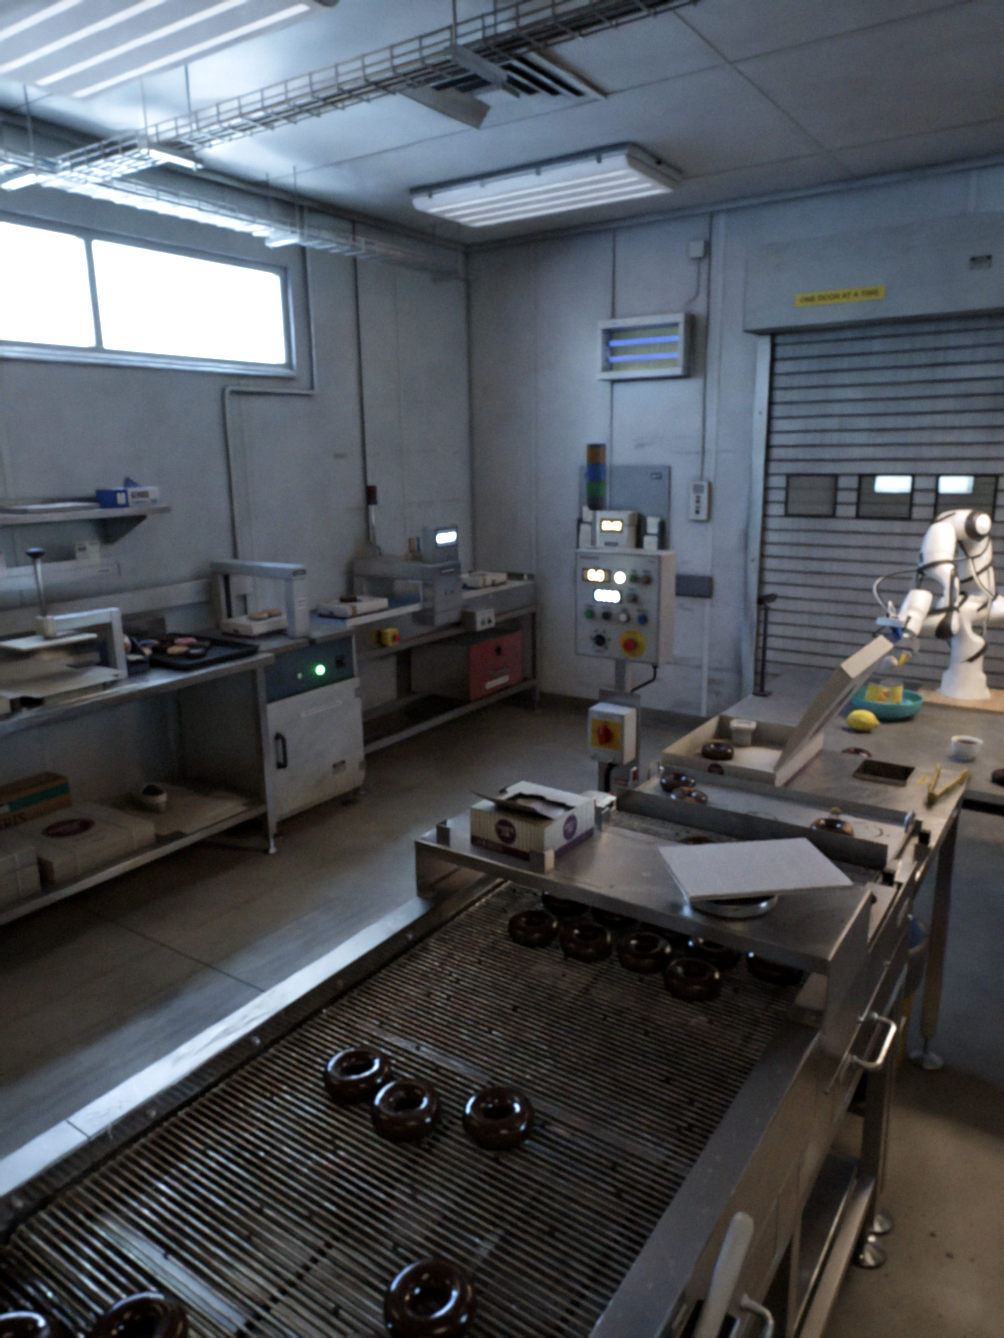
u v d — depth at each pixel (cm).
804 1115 124.7
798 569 502.5
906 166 432.3
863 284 431.6
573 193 435.9
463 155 404.8
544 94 334.5
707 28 285.4
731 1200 99.5
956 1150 230.2
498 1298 92.9
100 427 395.1
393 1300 89.6
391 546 560.7
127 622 409.6
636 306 530.5
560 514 586.8
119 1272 110.7
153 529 422.4
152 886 376.1
